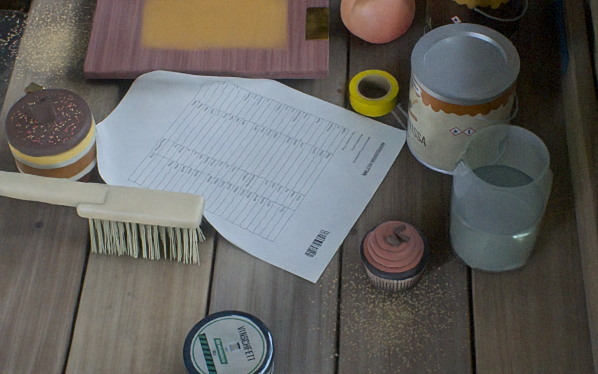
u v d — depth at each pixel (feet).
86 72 4.006
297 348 3.443
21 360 3.441
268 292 3.567
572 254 3.628
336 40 4.230
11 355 3.452
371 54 4.183
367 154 3.887
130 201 3.544
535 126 3.955
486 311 3.508
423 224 3.712
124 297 3.568
